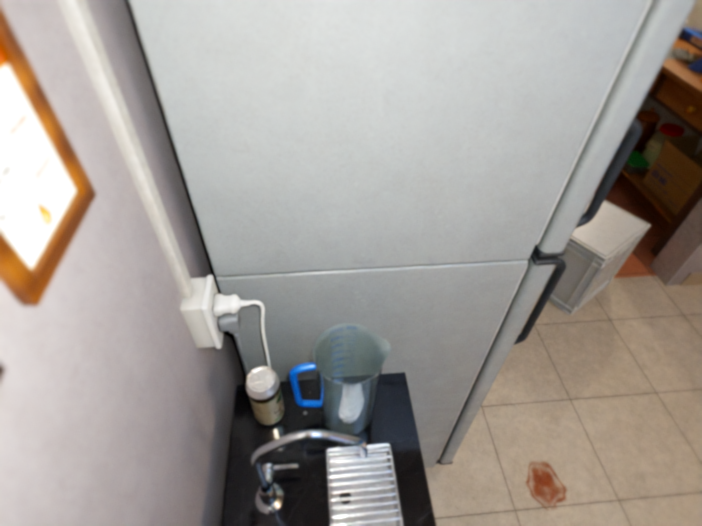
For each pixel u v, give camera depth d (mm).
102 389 431
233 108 552
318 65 524
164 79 519
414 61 531
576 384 1938
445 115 587
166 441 596
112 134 483
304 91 545
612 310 2238
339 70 530
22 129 323
